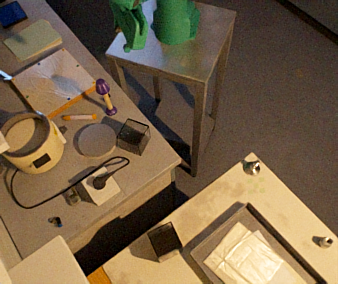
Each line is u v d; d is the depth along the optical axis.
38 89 1.182
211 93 2.266
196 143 1.585
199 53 1.220
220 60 1.539
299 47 2.426
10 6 1.417
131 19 0.783
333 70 2.312
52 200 1.008
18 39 1.331
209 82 2.312
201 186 1.952
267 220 0.954
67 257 0.540
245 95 2.246
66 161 1.069
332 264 0.923
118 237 1.296
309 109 2.170
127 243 1.450
